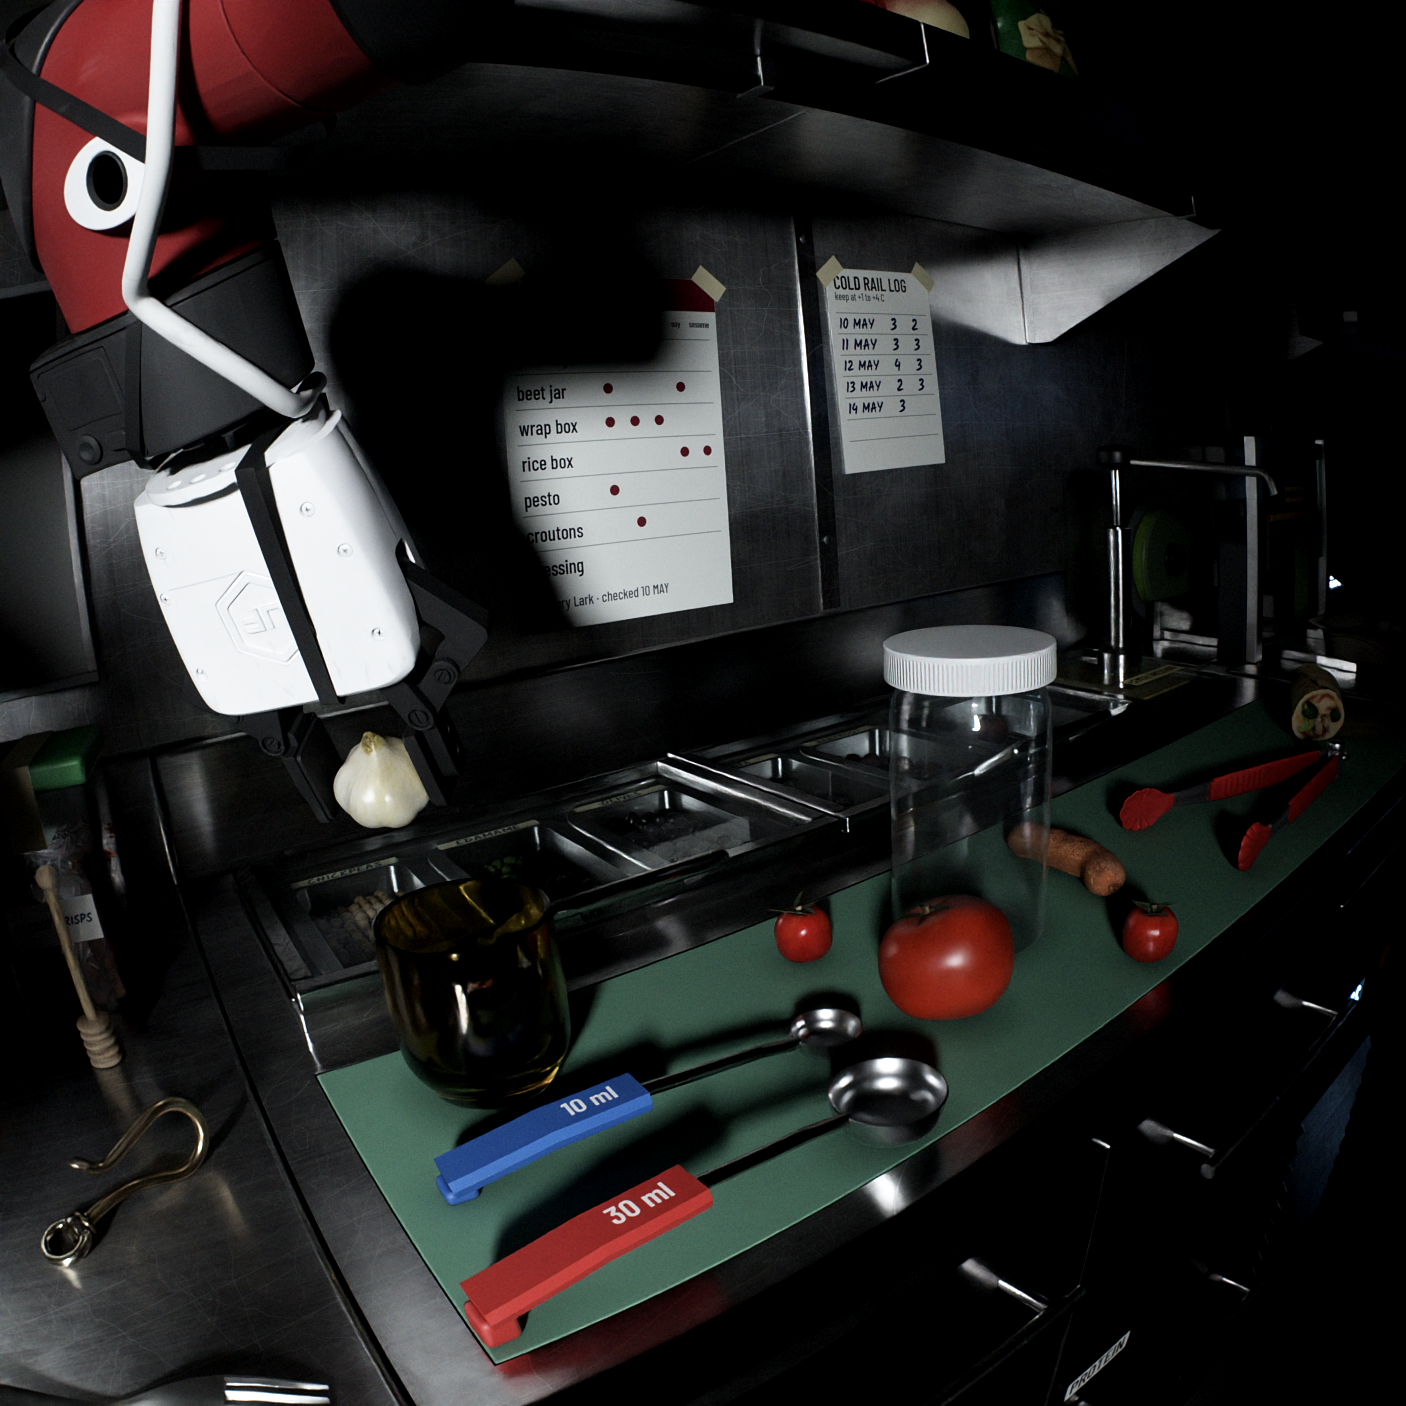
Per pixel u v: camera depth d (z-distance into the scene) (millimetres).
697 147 716
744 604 936
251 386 289
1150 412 1291
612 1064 438
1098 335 1199
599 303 801
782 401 925
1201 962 462
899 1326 394
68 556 589
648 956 540
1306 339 1373
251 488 308
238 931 588
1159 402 1303
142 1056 437
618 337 816
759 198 875
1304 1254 996
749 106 621
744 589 933
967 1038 432
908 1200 330
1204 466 841
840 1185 343
